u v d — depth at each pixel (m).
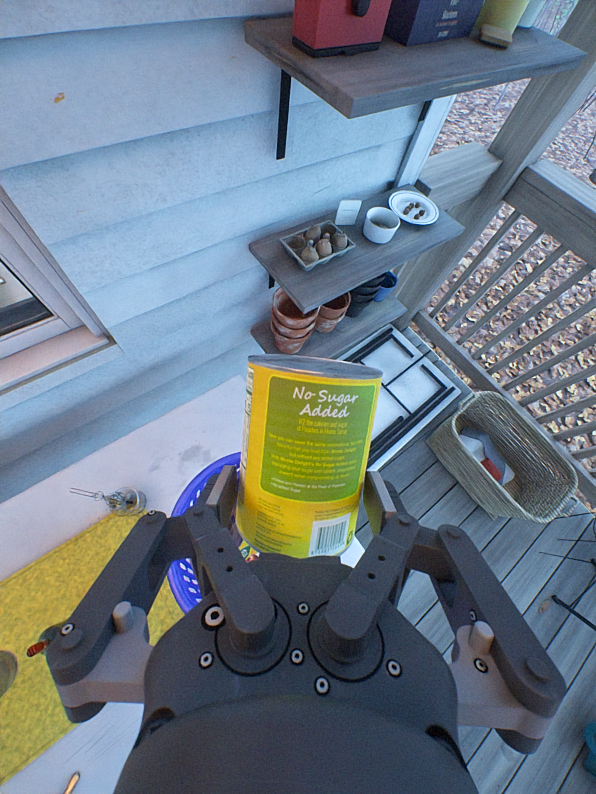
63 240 0.506
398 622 0.087
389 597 0.109
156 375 0.967
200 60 0.424
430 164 0.968
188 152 0.511
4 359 0.700
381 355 1.771
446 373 1.819
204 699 0.069
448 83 0.391
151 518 0.123
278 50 0.377
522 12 0.480
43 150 0.396
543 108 0.896
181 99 0.444
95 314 0.699
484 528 1.448
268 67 0.479
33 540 0.617
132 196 0.510
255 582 0.089
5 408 0.699
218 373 1.217
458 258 1.430
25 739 0.490
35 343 0.720
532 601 1.338
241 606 0.082
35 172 0.416
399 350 1.802
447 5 0.412
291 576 0.101
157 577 0.120
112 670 0.079
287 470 0.141
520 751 0.076
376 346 1.759
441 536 0.118
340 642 0.076
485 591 0.095
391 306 1.170
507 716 0.074
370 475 0.162
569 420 2.461
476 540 1.420
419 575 1.329
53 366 0.720
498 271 1.335
